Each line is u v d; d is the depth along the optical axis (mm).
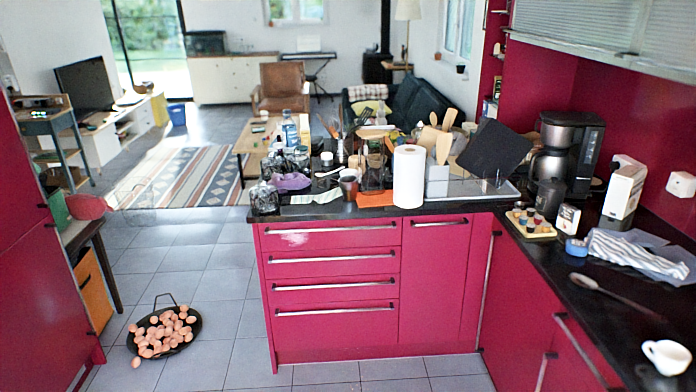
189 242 3261
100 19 5312
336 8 6970
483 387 2019
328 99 7422
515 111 2201
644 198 1694
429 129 1873
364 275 1878
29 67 3998
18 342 1604
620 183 1570
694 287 1245
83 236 2109
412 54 6075
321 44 7201
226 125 6118
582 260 1380
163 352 2131
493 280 1814
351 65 7378
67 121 3887
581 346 1181
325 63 7101
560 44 1609
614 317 1141
